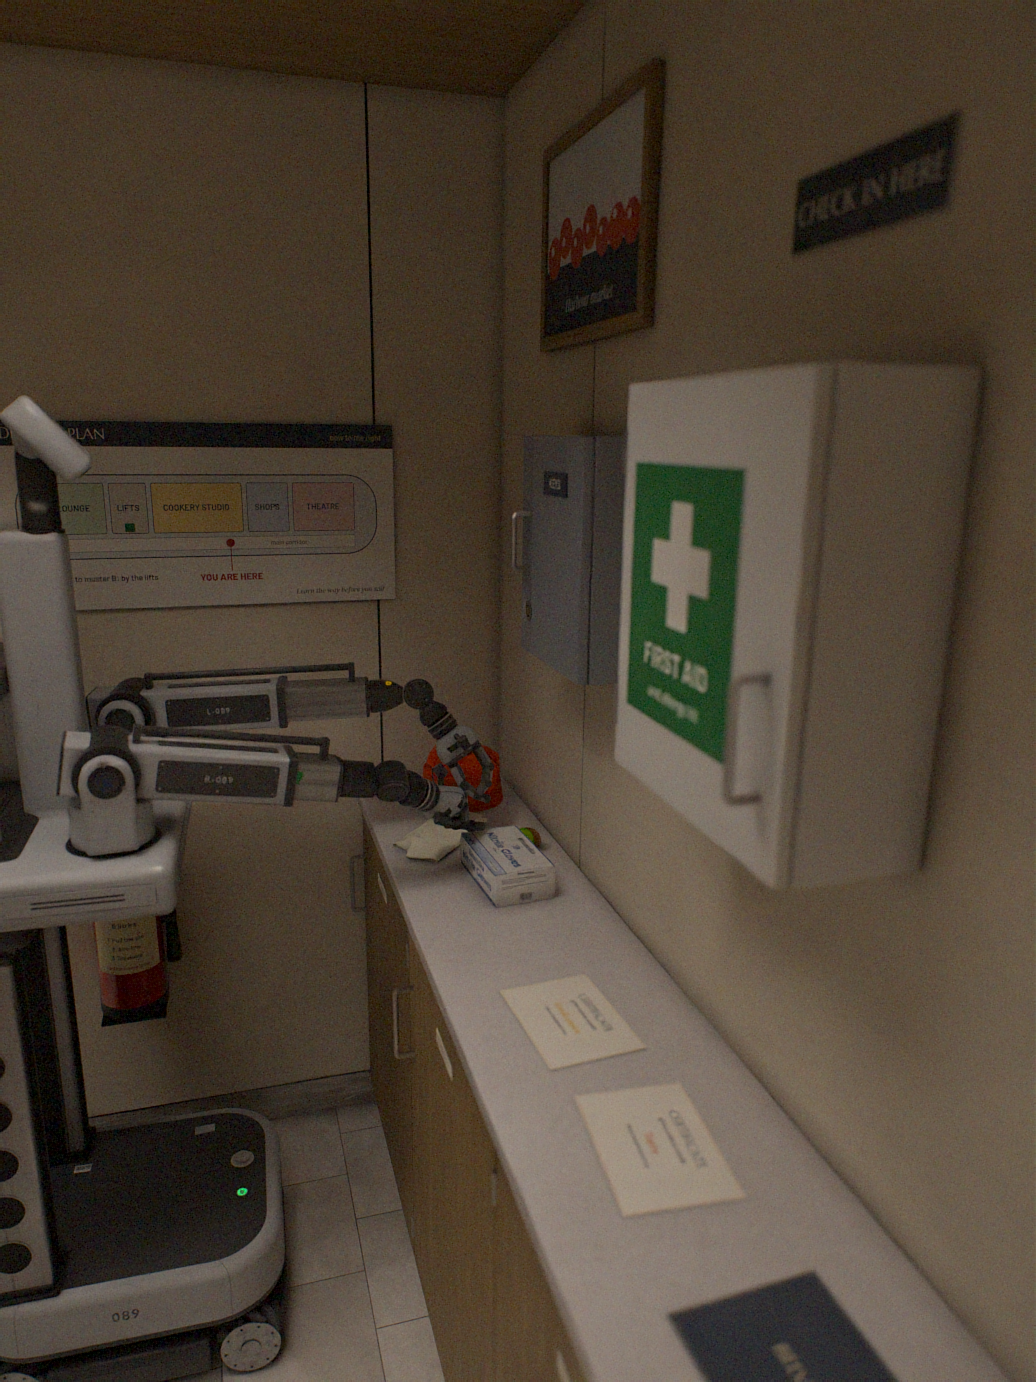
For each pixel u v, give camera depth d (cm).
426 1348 194.7
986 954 90.3
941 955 96.1
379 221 212.4
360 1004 258.0
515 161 208.2
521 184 205.3
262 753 166.5
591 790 187.8
